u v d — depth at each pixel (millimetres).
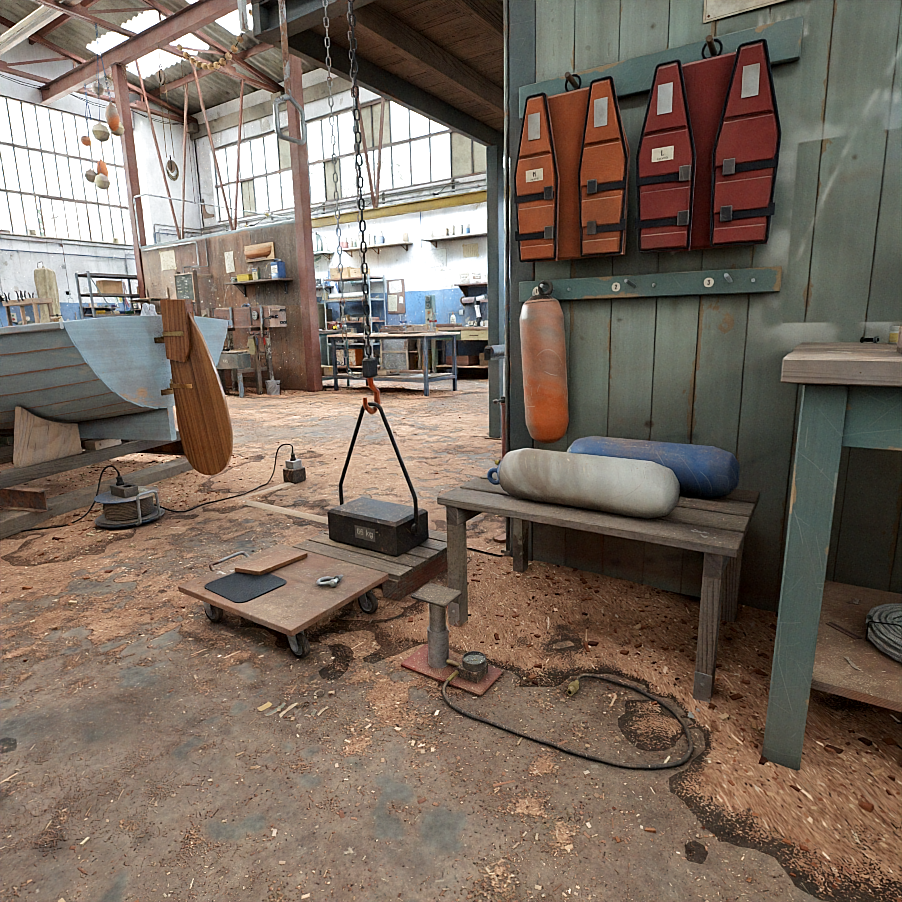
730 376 1746
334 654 1665
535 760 1243
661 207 1665
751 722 1315
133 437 3274
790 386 1665
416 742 1306
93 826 1096
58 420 3126
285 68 1958
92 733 1354
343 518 2205
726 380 1755
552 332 1889
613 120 1678
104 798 1163
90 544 2552
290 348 8251
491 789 1168
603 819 1090
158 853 1037
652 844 1034
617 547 2050
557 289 1966
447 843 1048
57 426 3081
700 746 1270
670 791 1150
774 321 1656
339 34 2782
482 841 1050
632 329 1879
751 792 1125
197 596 1785
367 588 1814
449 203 8182
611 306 1907
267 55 10523
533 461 1600
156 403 3080
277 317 7639
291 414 6196
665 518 1492
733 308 1707
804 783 1140
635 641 1679
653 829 1059
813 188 1546
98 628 1835
